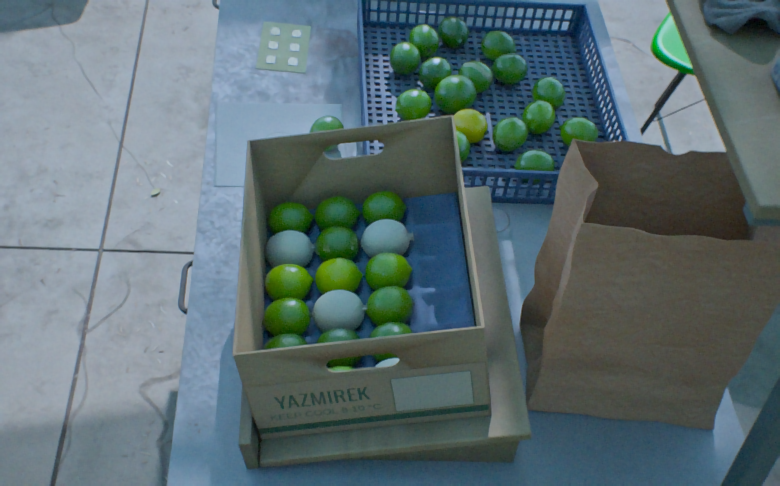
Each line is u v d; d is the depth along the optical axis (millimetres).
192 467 1394
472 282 1420
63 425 2402
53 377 2484
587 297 1338
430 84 1966
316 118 1916
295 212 1603
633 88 3476
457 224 1596
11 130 3063
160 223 2859
